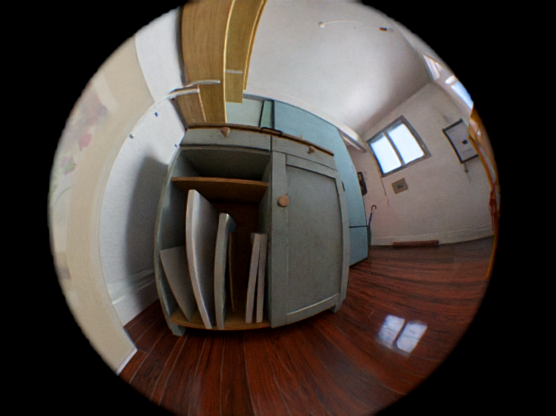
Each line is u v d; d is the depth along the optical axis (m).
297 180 0.314
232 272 0.286
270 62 0.548
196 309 0.201
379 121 1.058
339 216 0.343
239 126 0.293
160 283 0.142
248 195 0.379
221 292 0.188
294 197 0.297
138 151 0.157
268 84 0.898
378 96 0.611
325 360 0.086
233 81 0.427
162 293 0.136
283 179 0.292
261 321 0.207
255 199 0.429
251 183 0.284
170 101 0.188
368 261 0.757
